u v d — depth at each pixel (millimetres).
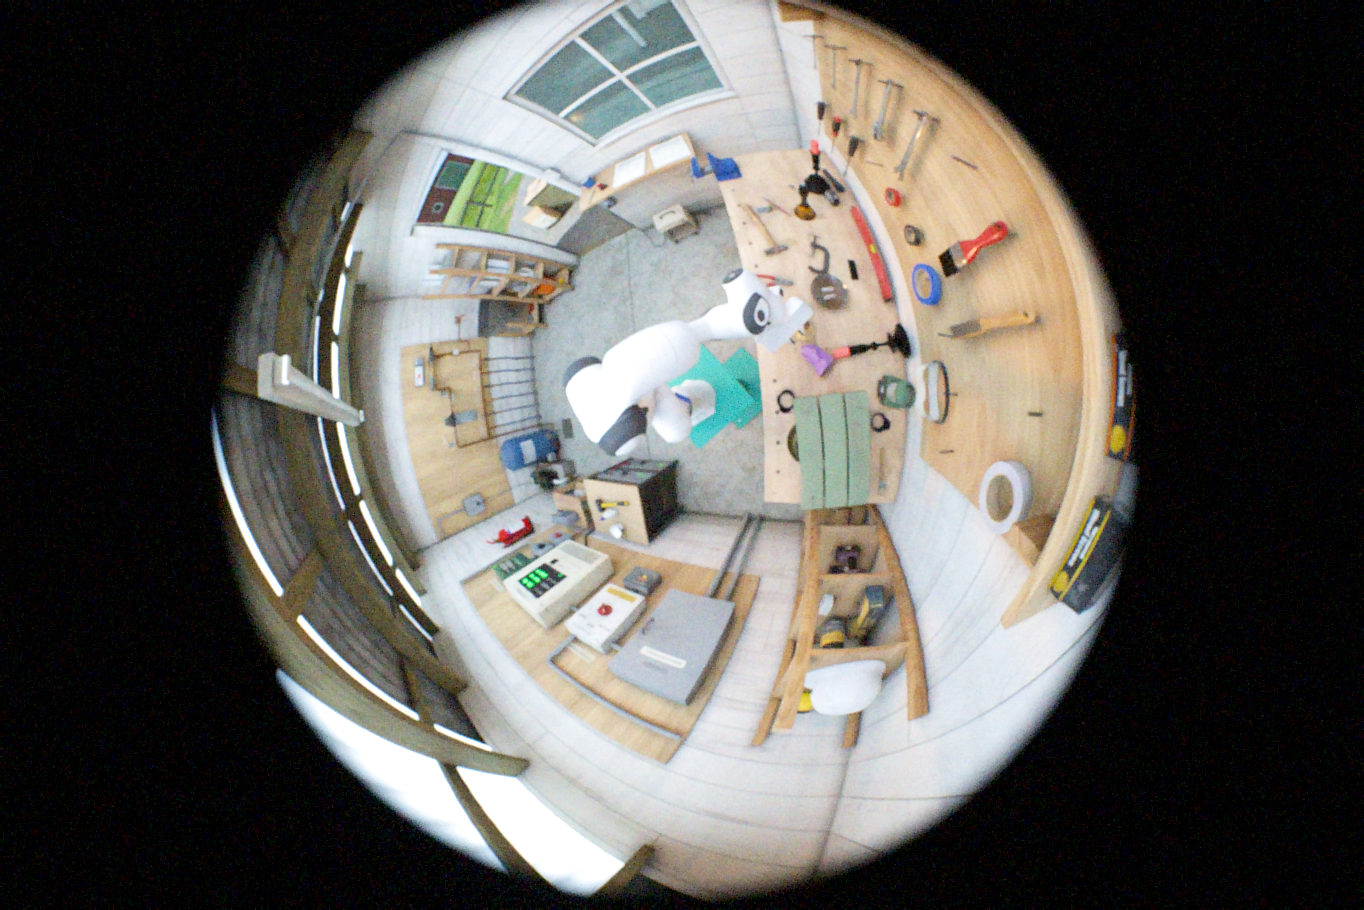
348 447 456
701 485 2170
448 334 1719
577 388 436
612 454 456
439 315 1537
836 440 627
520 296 2070
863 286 596
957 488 280
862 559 860
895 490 712
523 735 256
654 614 991
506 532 1746
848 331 687
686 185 1122
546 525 2191
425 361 1500
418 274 900
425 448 1592
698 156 779
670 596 1112
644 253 1844
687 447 2143
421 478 1525
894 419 671
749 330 516
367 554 354
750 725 404
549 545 1693
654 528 1920
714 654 767
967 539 209
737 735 368
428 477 1610
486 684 446
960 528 249
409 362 1307
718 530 1925
